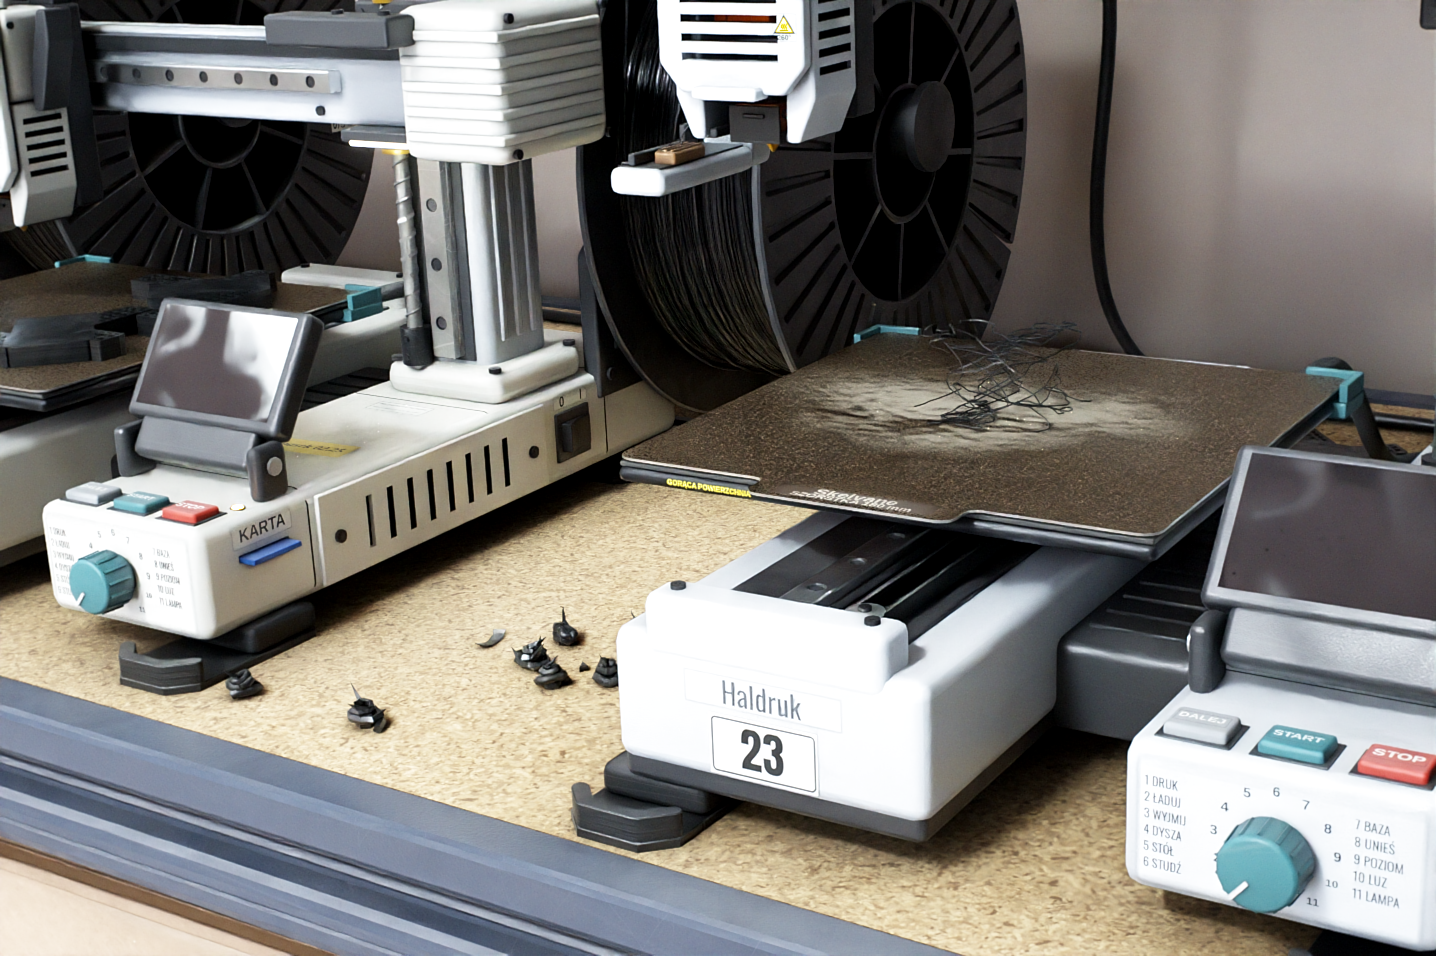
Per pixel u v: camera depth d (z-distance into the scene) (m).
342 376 0.992
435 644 0.780
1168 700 0.630
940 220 0.990
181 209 1.171
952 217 0.987
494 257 0.885
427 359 0.900
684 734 0.619
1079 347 1.189
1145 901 0.578
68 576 0.785
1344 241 1.087
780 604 0.599
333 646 0.782
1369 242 1.080
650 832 0.616
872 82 0.696
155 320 0.871
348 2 1.234
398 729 0.708
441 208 0.871
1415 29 1.039
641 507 0.923
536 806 0.648
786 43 0.654
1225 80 1.099
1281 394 0.722
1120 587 0.686
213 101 0.897
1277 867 0.518
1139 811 0.552
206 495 0.783
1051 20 1.145
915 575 0.636
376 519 0.817
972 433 0.693
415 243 0.889
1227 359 1.141
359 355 1.002
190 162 1.161
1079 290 1.179
